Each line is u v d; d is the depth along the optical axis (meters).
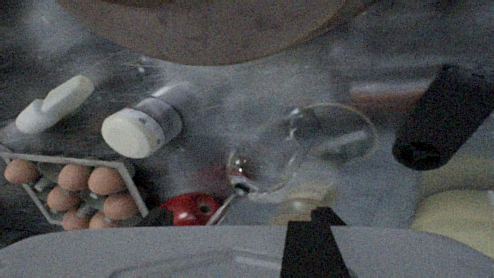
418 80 0.327
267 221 0.509
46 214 0.662
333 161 0.410
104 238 0.089
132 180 0.515
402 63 0.323
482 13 0.283
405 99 0.340
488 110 0.301
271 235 0.088
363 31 0.320
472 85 0.295
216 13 0.186
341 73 0.348
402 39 0.312
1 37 0.492
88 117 0.522
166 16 0.196
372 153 0.385
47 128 0.572
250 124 0.423
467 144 0.344
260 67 0.376
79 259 0.076
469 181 0.364
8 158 0.598
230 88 0.404
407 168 0.381
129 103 0.476
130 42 0.225
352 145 0.389
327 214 0.153
